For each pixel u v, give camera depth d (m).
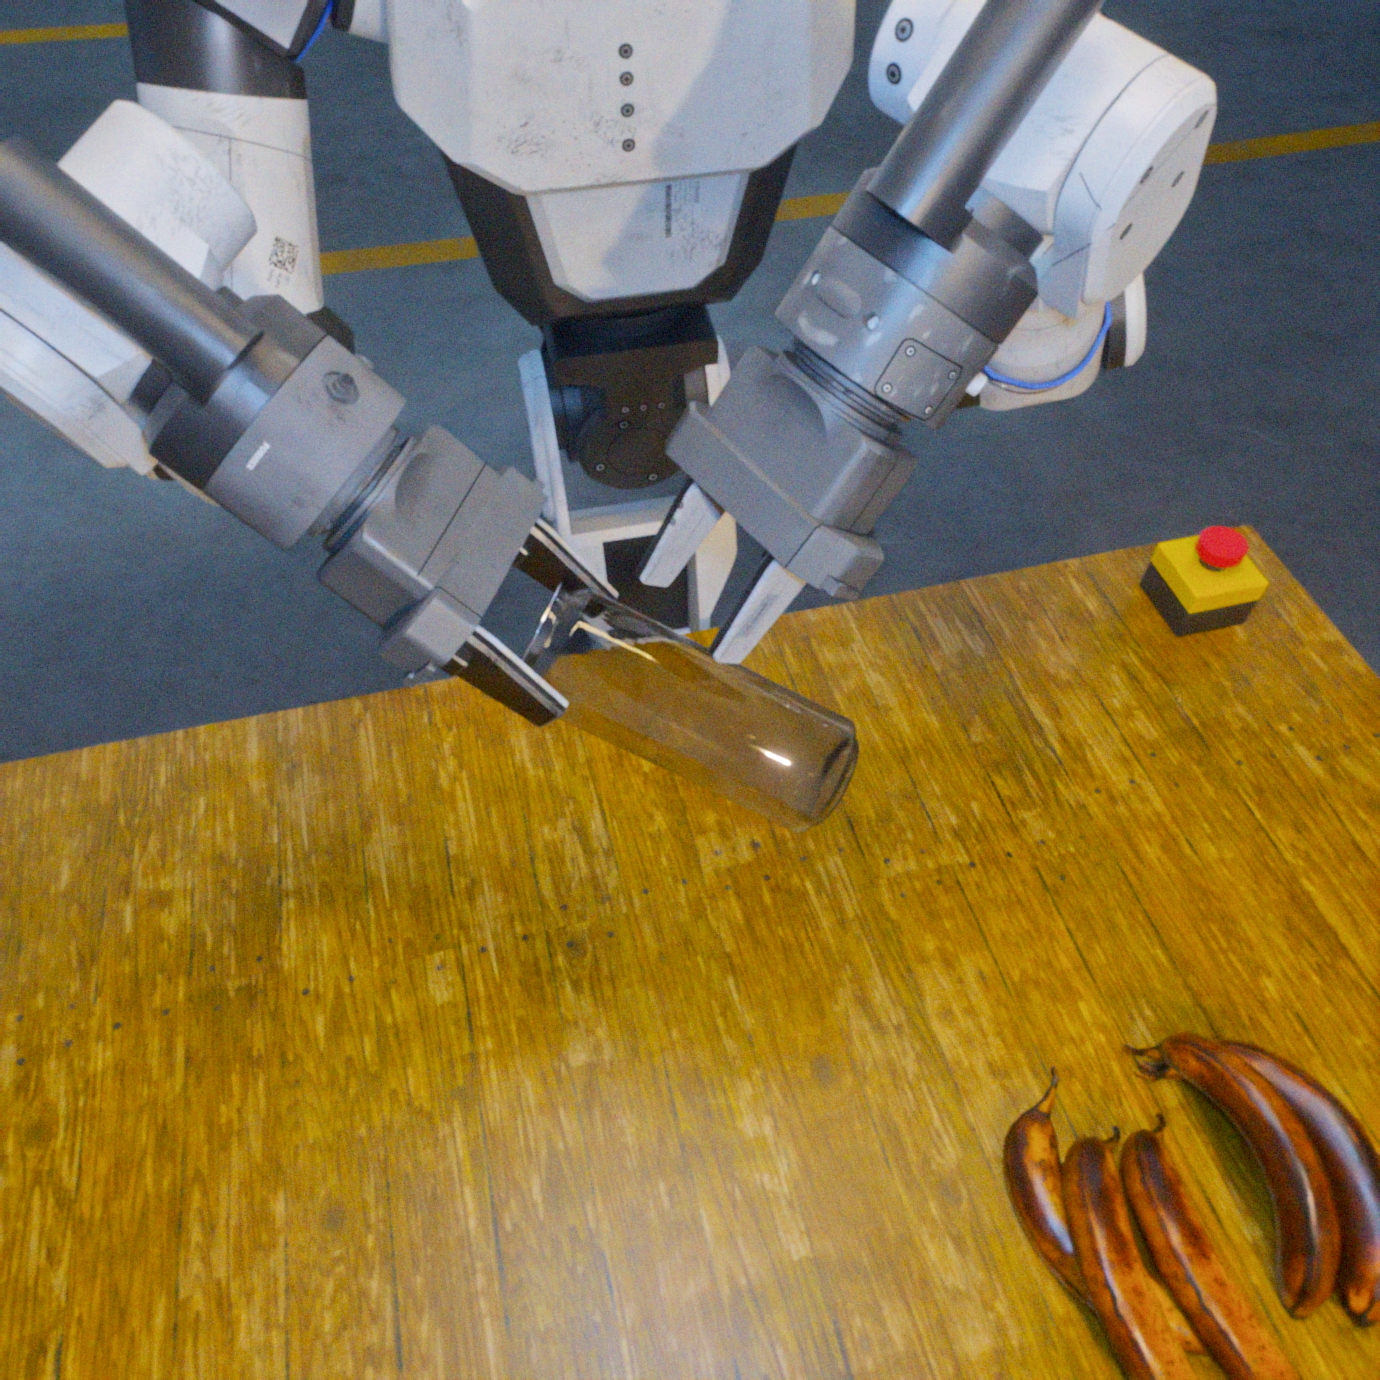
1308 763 0.895
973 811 0.864
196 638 2.038
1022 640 0.975
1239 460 2.367
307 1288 0.657
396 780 0.879
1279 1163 0.638
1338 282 2.790
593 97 0.623
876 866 0.833
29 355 0.415
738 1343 0.640
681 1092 0.727
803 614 0.993
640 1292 0.656
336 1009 0.762
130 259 0.394
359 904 0.811
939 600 1.005
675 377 0.870
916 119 0.390
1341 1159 0.648
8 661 2.001
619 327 0.831
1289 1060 0.745
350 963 0.783
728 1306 0.651
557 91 0.616
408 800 0.868
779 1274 0.662
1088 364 0.631
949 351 0.435
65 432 0.446
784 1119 0.717
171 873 0.827
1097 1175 0.646
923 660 0.960
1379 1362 0.639
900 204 0.393
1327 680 0.949
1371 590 2.130
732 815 0.860
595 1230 0.676
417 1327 0.644
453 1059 0.740
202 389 0.416
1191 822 0.859
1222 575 0.951
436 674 1.988
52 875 0.826
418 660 0.482
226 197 0.443
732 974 0.779
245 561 2.163
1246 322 2.683
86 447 0.465
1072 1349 0.640
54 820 0.855
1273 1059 0.686
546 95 0.616
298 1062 0.739
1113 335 0.641
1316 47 3.634
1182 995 0.772
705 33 0.608
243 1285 0.658
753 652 0.965
